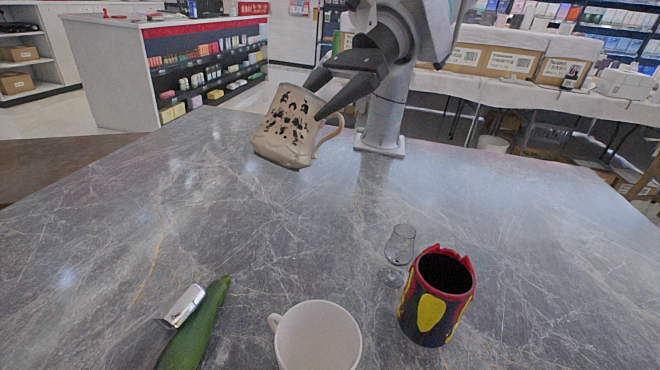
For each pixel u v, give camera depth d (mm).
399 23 391
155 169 874
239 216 728
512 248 716
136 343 455
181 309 441
